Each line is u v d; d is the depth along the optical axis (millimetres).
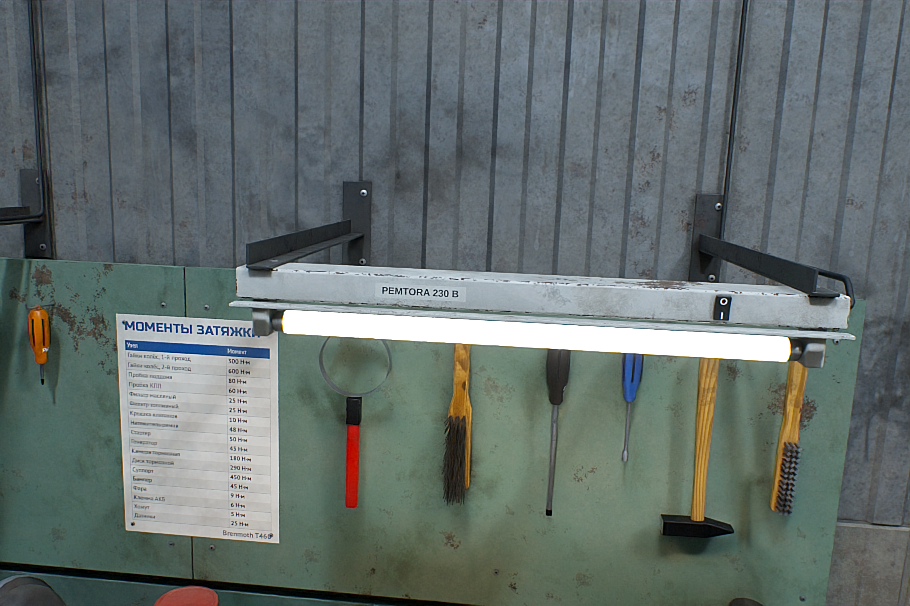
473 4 1201
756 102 1182
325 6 1219
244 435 1319
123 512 1372
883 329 1222
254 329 835
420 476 1298
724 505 1250
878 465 1257
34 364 1339
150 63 1272
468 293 787
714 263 1219
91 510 1378
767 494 1239
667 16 1166
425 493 1303
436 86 1222
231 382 1304
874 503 1267
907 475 1252
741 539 1258
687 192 1217
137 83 1278
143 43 1268
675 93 1192
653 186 1213
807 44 1152
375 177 1258
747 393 1214
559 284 776
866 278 1207
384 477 1306
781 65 1168
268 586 1417
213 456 1333
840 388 1197
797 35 1152
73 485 1373
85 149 1311
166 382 1317
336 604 1379
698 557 1271
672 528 1209
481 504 1296
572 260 1248
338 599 1385
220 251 1317
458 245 1271
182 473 1345
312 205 1278
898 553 1276
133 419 1336
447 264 1271
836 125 1176
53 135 1304
